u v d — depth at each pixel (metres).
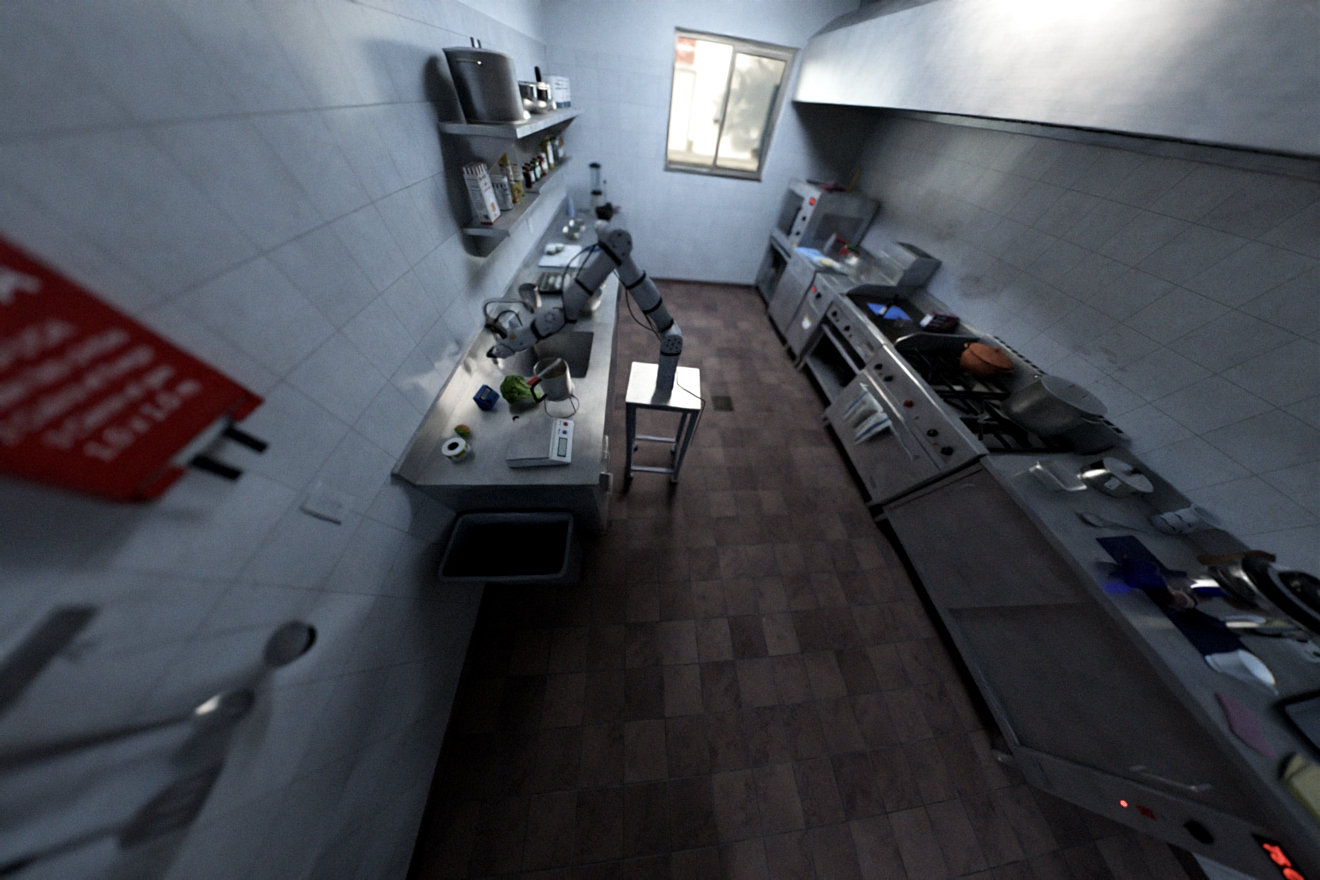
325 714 0.666
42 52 0.310
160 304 0.418
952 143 2.007
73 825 0.338
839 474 2.199
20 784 0.306
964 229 1.951
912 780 1.184
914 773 1.199
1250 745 0.676
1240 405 0.998
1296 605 0.714
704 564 1.697
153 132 0.400
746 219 3.396
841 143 2.825
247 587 0.528
